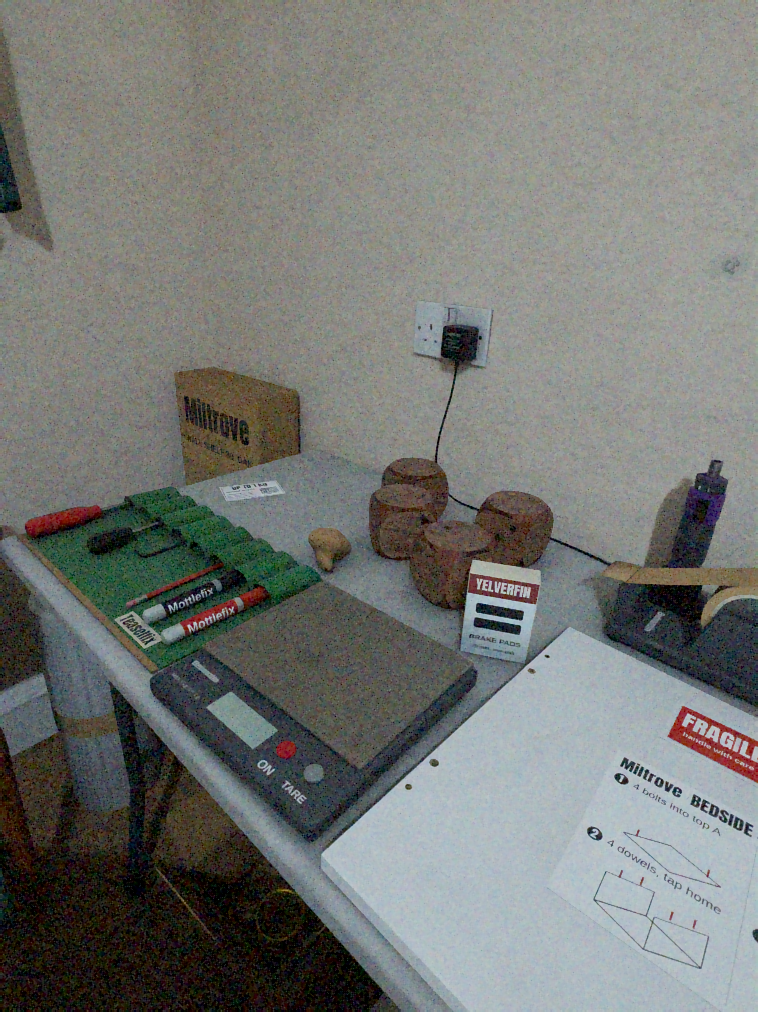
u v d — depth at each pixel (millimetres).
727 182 621
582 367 787
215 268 1303
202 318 1354
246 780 442
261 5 996
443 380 954
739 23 579
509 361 861
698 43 605
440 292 910
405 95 855
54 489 1227
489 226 823
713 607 569
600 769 462
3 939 985
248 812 436
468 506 947
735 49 586
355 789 429
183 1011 905
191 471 1353
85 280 1144
